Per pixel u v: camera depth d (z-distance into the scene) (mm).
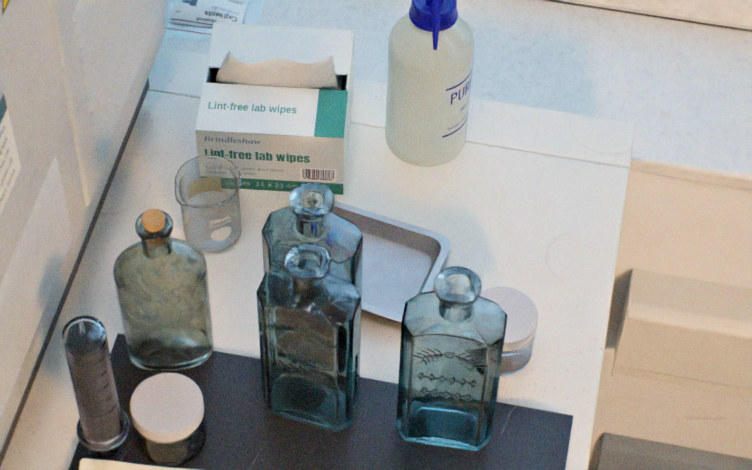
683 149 1593
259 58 1463
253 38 1478
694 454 1955
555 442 1307
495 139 1507
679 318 1687
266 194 1465
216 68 1515
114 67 1320
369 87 1545
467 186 1473
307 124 1415
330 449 1301
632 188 1624
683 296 1698
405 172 1482
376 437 1308
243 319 1382
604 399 1917
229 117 1419
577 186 1474
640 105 1627
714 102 1631
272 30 1485
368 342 1369
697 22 1730
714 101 1632
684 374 1752
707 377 1747
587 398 1337
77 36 1215
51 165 1205
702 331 1686
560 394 1339
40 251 1211
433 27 1309
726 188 1596
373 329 1377
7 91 1086
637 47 1676
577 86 1642
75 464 1290
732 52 1673
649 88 1641
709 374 1742
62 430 1314
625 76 1651
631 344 1730
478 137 1509
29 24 1107
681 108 1625
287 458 1295
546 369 1354
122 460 1293
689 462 1952
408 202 1461
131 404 1264
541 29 1690
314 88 1445
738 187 1586
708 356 1718
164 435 1250
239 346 1365
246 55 1465
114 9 1286
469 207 1458
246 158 1435
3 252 1133
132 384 1336
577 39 1682
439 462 1295
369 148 1499
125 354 1354
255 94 1436
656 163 1584
